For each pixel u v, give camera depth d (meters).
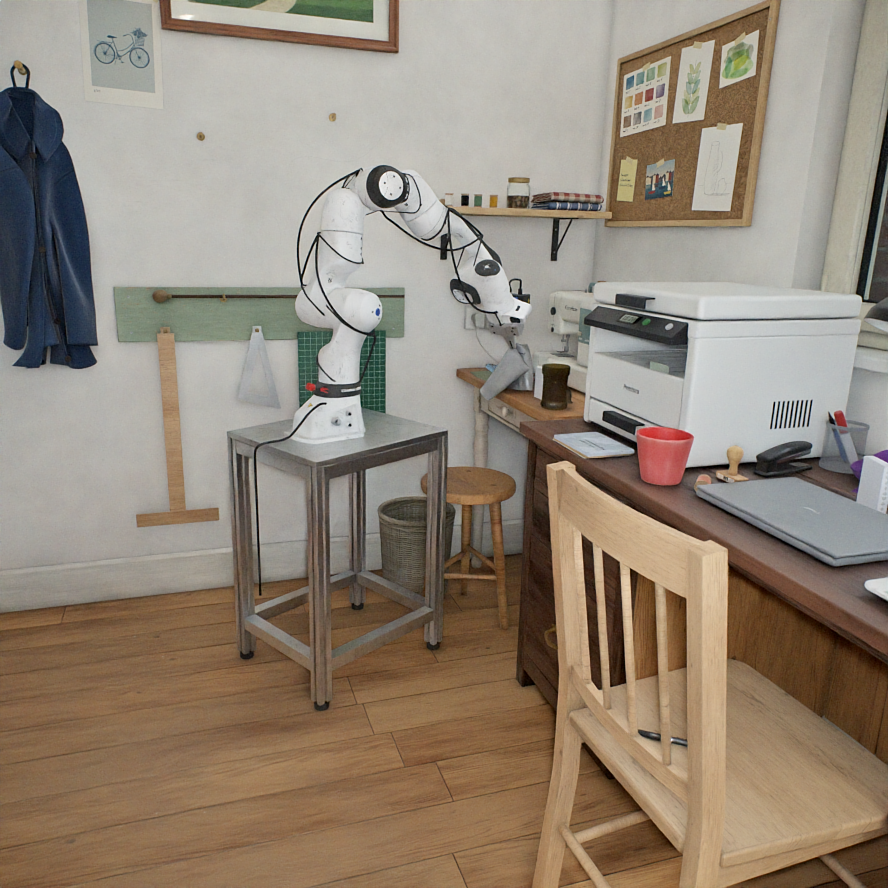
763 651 1.742
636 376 1.721
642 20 2.428
